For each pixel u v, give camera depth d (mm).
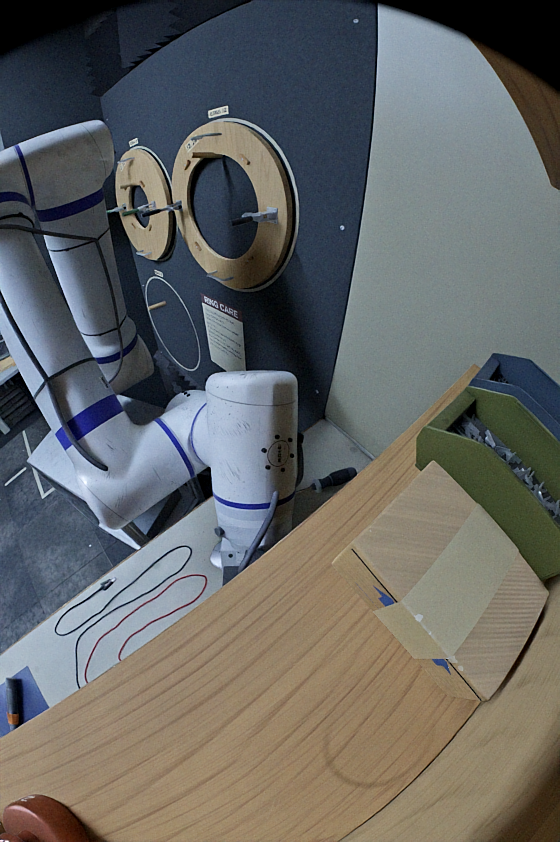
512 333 263
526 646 154
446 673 141
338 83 127
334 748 146
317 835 110
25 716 401
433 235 258
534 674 121
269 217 414
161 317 1161
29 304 252
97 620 515
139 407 971
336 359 590
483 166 129
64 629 506
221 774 139
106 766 137
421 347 406
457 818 69
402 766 133
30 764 127
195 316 932
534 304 211
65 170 216
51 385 287
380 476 242
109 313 558
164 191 531
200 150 358
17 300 243
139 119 350
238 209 466
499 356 269
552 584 176
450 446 200
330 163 266
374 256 355
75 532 1504
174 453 374
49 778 123
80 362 306
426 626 138
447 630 136
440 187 195
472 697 124
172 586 554
